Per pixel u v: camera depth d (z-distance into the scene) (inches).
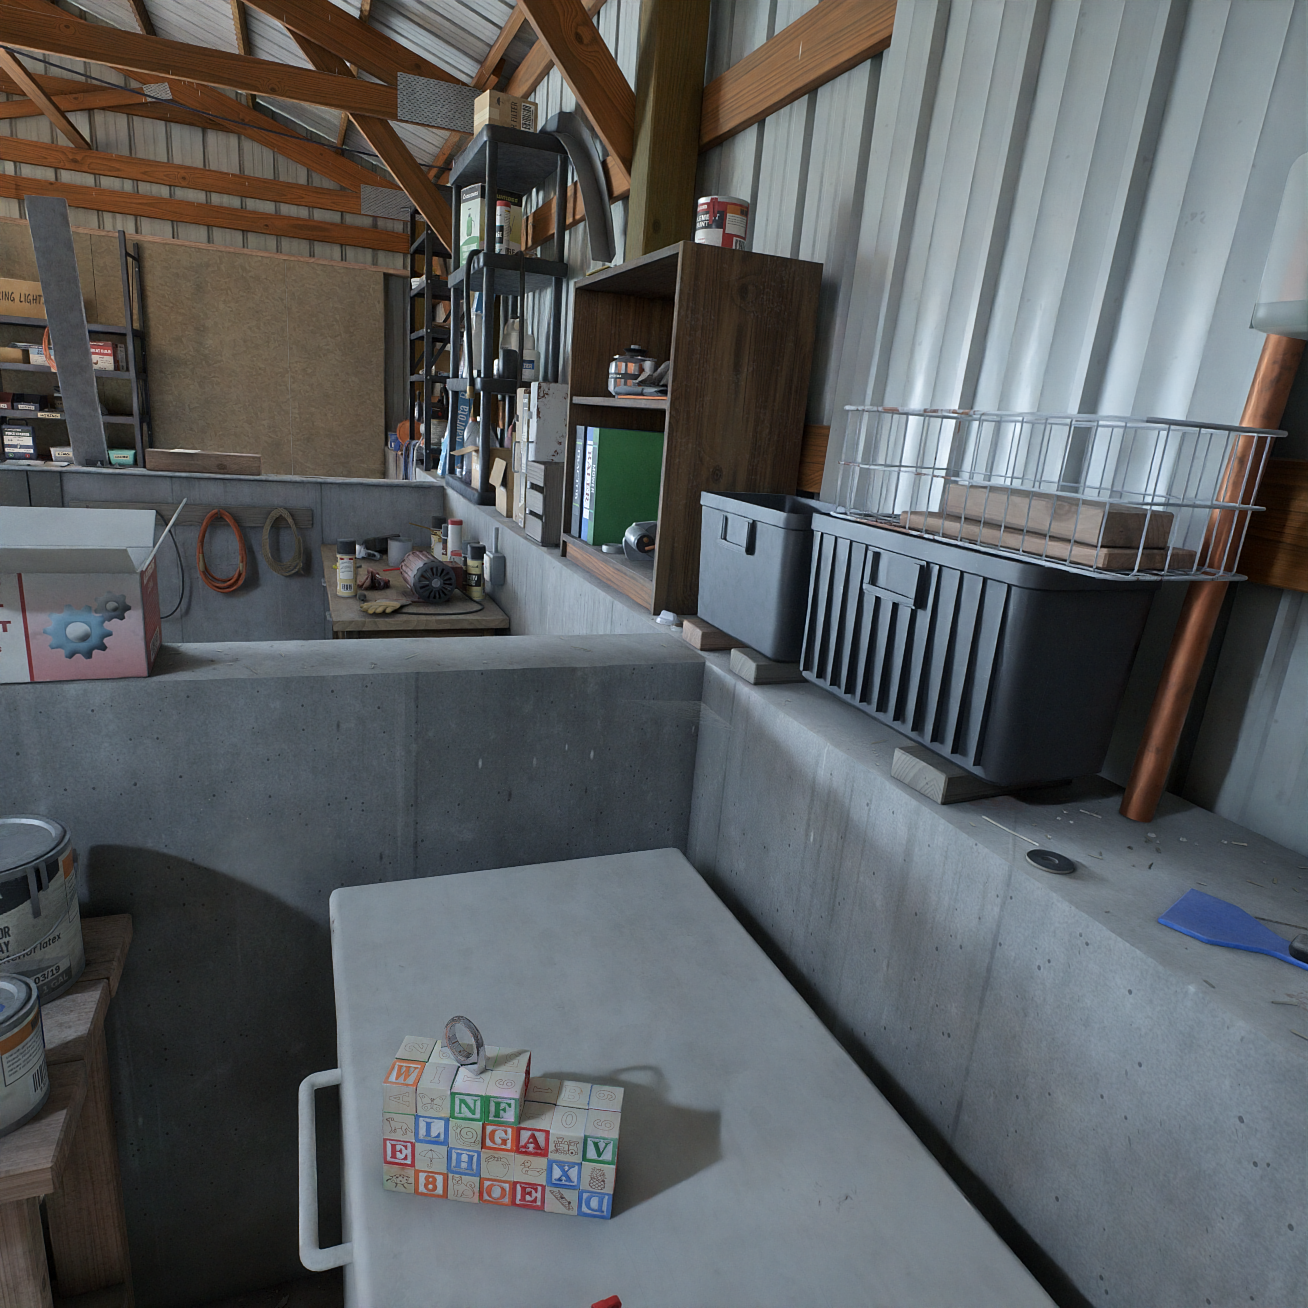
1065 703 37.07
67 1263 50.79
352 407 264.58
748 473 70.74
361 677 51.13
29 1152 33.79
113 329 219.15
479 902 49.57
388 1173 30.95
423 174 170.22
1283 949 29.10
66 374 138.94
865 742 46.03
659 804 61.37
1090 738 38.38
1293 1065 24.49
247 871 51.85
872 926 42.63
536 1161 30.33
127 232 238.46
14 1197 33.23
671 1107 35.97
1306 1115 24.18
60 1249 50.39
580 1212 30.75
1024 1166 33.91
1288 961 28.72
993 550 36.01
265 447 258.93
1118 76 43.00
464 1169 30.66
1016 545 36.50
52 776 46.49
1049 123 46.93
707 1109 36.02
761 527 54.37
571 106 134.52
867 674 44.82
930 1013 38.81
